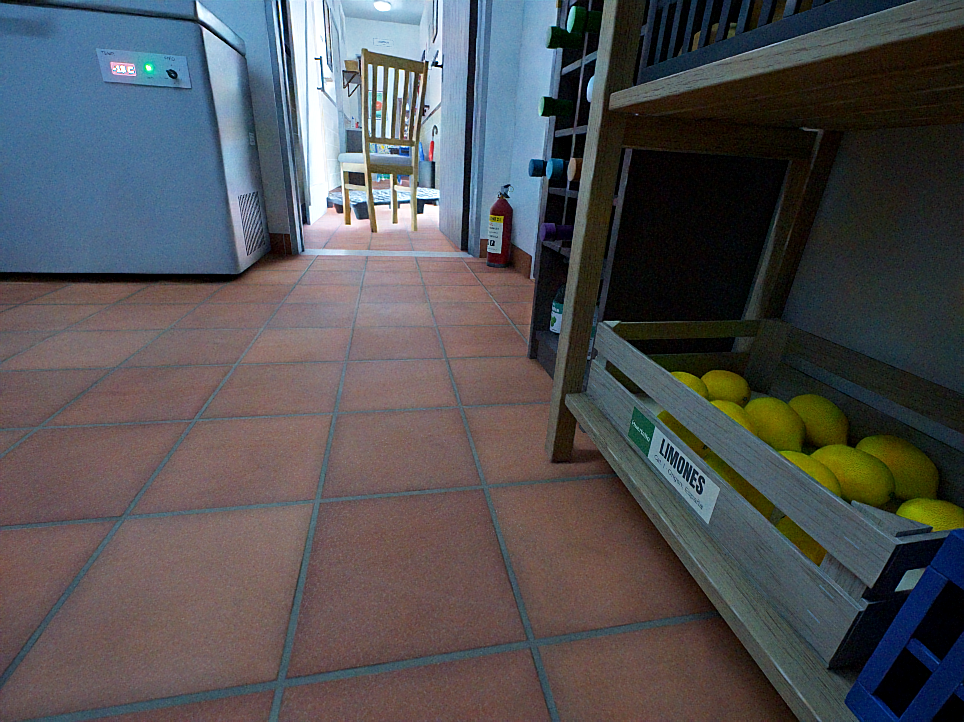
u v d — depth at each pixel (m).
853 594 0.289
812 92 0.357
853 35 0.247
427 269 2.010
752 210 0.697
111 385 0.881
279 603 0.471
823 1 0.292
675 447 0.456
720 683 0.420
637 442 0.526
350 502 0.616
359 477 0.665
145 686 0.391
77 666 0.403
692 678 0.422
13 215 1.406
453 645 0.439
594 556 0.551
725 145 0.574
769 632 0.332
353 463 0.695
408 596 0.487
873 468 0.433
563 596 0.497
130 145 1.392
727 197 0.680
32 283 1.488
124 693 0.385
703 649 0.449
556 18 1.575
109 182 1.420
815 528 0.309
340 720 0.375
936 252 0.500
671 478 0.464
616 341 0.569
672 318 0.749
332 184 4.896
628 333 0.629
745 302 0.764
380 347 1.136
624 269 0.695
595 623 0.469
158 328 1.175
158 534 0.547
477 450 0.745
